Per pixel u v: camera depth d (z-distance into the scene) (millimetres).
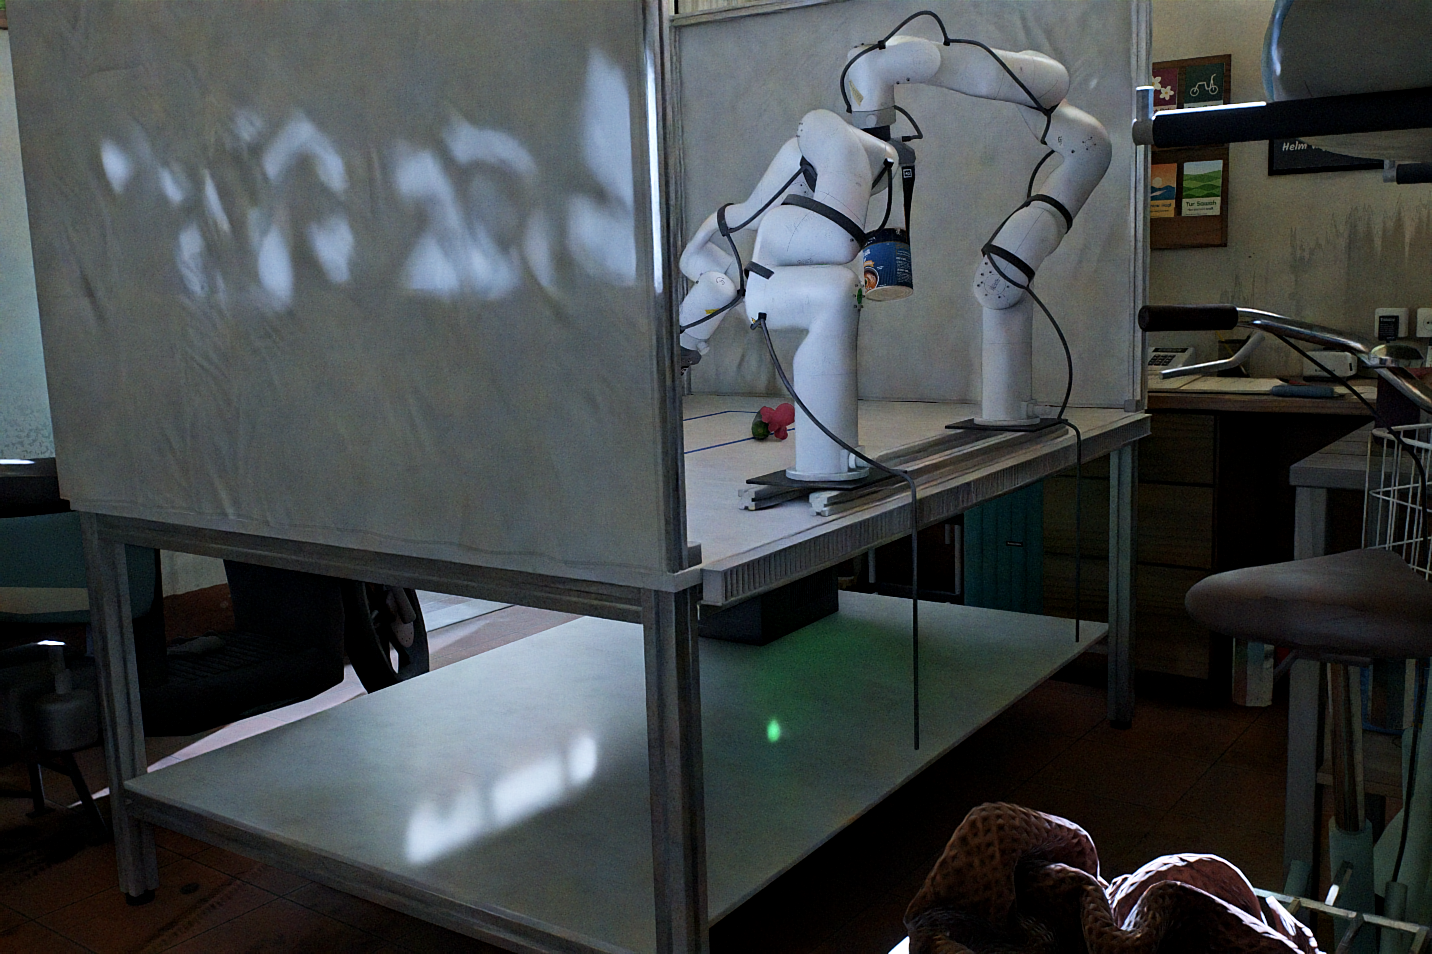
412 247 1715
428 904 1940
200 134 1944
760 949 2170
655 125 1495
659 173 1503
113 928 2310
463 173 1635
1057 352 3152
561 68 1535
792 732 2485
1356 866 1049
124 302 2086
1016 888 515
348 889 2024
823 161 2047
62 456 2254
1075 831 532
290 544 1986
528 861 1979
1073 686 3434
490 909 1849
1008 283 2442
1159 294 3709
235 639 3119
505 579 1742
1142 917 480
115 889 2459
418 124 1683
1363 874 1052
